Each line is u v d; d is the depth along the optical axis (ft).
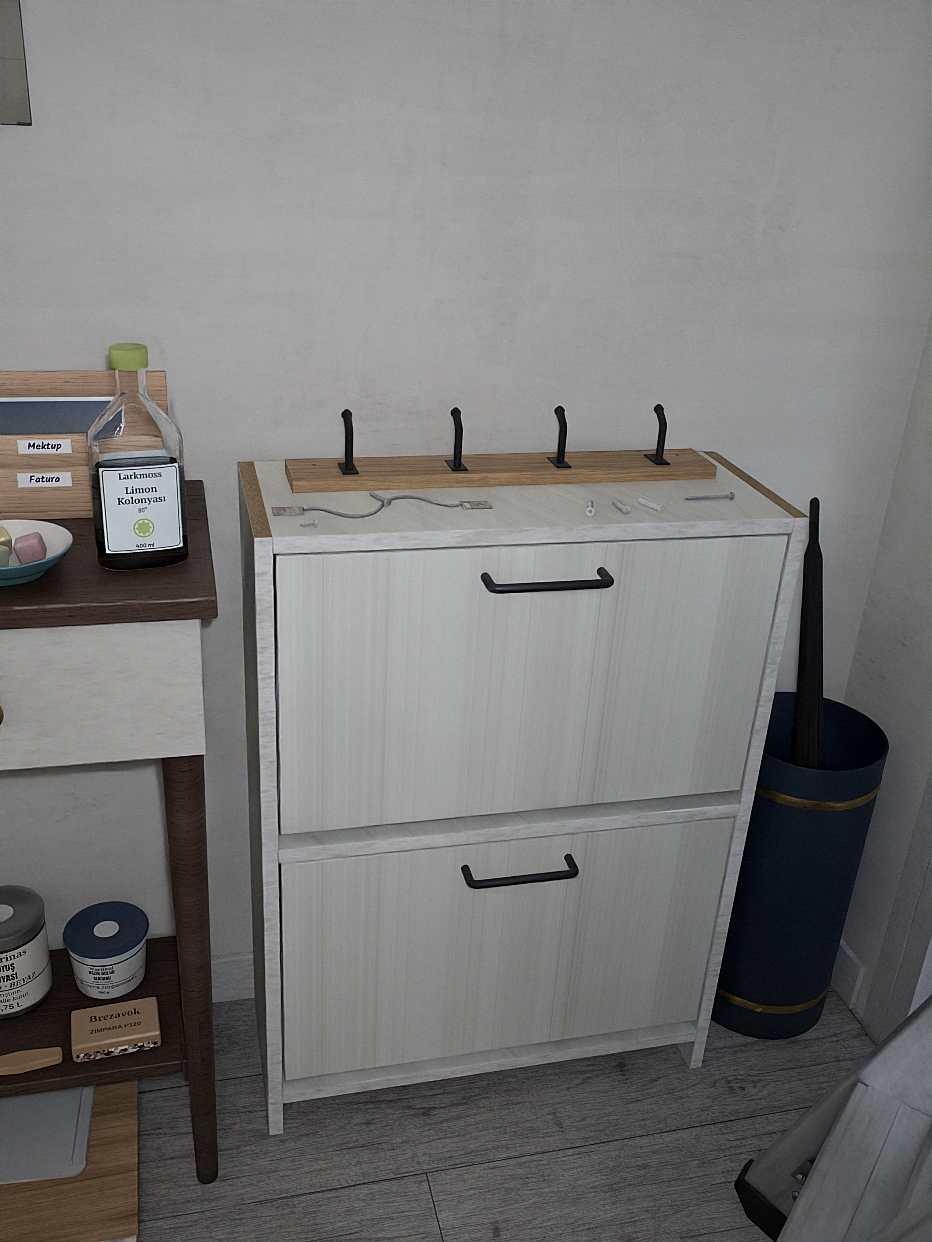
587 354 4.508
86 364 4.080
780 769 4.828
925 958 5.001
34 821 4.825
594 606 4.037
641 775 4.418
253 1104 4.916
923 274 4.701
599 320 4.459
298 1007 4.516
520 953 4.672
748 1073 5.217
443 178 4.093
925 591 4.921
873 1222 3.484
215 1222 4.406
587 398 4.588
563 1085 5.098
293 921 4.326
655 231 4.359
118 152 3.813
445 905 4.468
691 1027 5.145
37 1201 4.339
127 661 3.428
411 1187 4.590
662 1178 4.690
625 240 4.347
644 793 4.461
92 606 3.287
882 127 4.393
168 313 4.071
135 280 3.998
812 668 4.471
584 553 3.935
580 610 4.031
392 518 3.851
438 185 4.100
